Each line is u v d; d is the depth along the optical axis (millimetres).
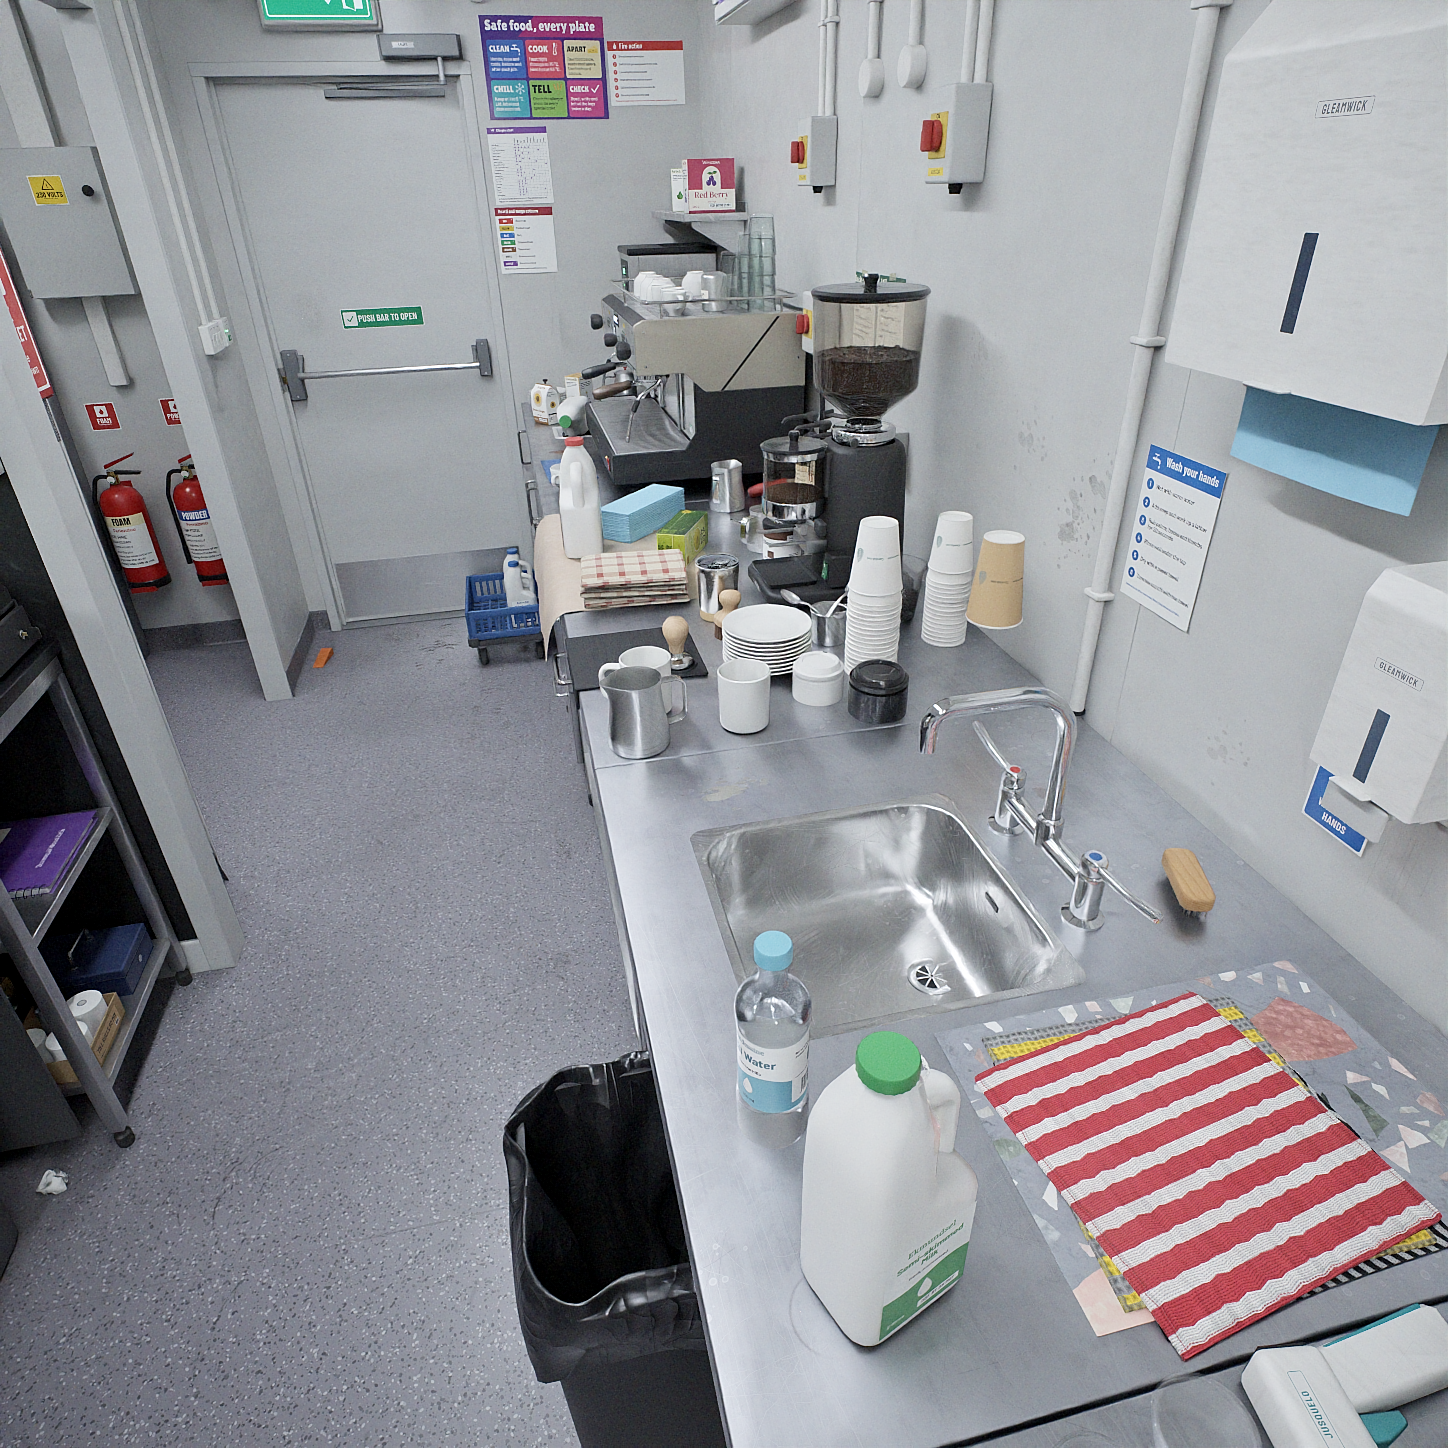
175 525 3661
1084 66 1259
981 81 1485
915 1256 630
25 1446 1400
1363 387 759
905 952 1223
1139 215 1193
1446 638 754
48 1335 1537
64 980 1926
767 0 2270
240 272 3300
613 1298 1028
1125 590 1319
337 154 3251
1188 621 1200
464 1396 1447
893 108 1841
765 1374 659
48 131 2960
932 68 1667
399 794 2905
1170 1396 640
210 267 3193
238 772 3039
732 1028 931
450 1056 2019
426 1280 1603
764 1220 757
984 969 1164
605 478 2703
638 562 1902
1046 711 1466
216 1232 1686
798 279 2550
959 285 1677
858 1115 585
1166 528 1218
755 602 1876
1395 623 798
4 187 2975
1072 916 1048
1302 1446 580
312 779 2992
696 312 2431
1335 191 760
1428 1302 691
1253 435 972
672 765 1356
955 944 1219
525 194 3382
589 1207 1388
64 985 1932
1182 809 1232
